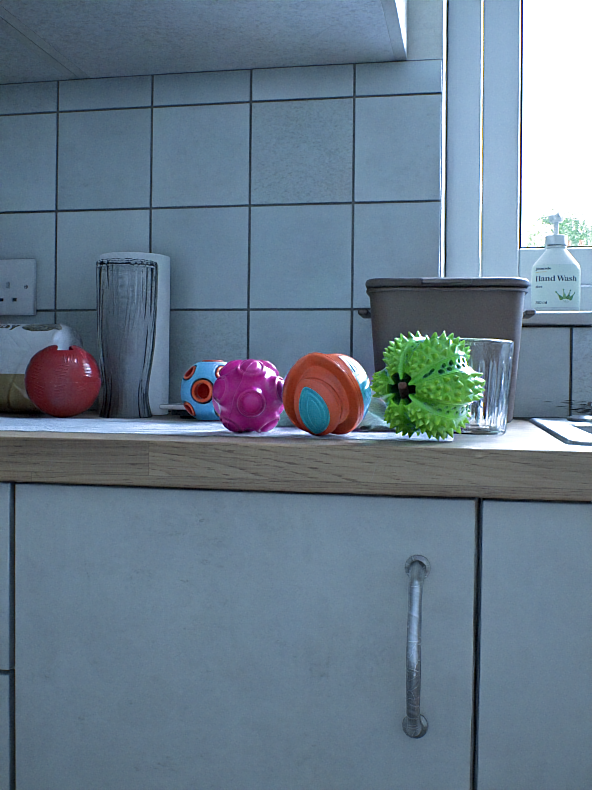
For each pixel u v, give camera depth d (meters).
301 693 0.742
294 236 1.318
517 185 1.446
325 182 1.308
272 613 0.746
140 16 1.139
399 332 1.107
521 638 0.709
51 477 0.757
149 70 1.341
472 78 1.451
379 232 1.295
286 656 0.744
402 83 1.286
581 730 0.701
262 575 0.747
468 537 0.715
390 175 1.291
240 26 1.169
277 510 0.744
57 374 1.090
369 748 0.732
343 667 0.735
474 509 0.714
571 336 1.250
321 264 1.311
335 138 1.305
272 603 0.746
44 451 0.758
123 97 1.364
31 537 0.785
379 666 0.730
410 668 0.679
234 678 0.753
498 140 1.451
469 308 1.091
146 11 1.123
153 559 0.765
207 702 0.757
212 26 1.170
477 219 1.453
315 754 0.740
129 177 1.364
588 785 0.700
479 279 1.083
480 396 0.756
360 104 1.297
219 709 0.755
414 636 0.680
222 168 1.337
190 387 1.052
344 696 0.735
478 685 0.733
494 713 0.713
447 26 1.461
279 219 1.322
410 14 1.290
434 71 1.278
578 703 0.701
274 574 0.745
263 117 1.324
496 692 0.713
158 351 1.265
